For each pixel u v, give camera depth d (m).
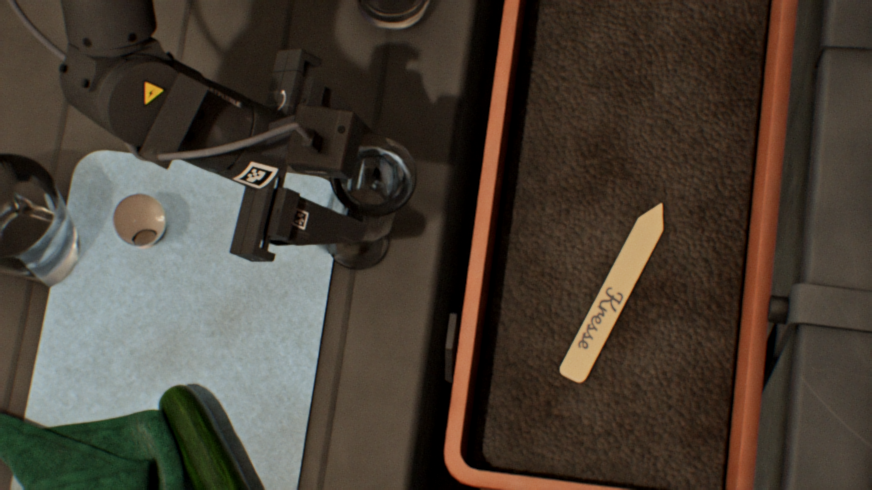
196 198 1.794
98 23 1.489
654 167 1.368
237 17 1.848
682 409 1.320
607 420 1.318
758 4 1.401
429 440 2.148
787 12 1.372
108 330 1.760
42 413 1.739
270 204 1.621
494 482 1.281
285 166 1.628
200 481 1.690
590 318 1.336
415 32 1.844
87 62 1.511
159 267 1.776
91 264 1.777
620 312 1.339
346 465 1.730
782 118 1.351
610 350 1.331
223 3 1.852
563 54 1.391
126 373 1.749
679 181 1.365
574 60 1.390
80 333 1.759
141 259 1.778
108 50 1.504
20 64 1.834
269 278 1.773
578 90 1.383
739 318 1.346
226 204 1.792
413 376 1.753
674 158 1.369
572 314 1.338
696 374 1.327
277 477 1.723
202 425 1.697
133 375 1.748
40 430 1.719
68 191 1.800
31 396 1.743
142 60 1.507
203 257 1.779
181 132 1.520
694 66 1.388
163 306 1.766
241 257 1.623
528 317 1.338
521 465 1.310
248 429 1.735
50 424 1.736
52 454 1.708
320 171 1.558
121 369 1.750
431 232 1.790
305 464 1.731
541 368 1.328
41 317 1.768
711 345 1.332
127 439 1.721
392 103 1.824
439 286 1.945
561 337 1.334
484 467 1.309
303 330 1.760
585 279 1.345
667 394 1.323
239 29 1.844
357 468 1.730
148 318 1.763
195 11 1.849
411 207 1.796
